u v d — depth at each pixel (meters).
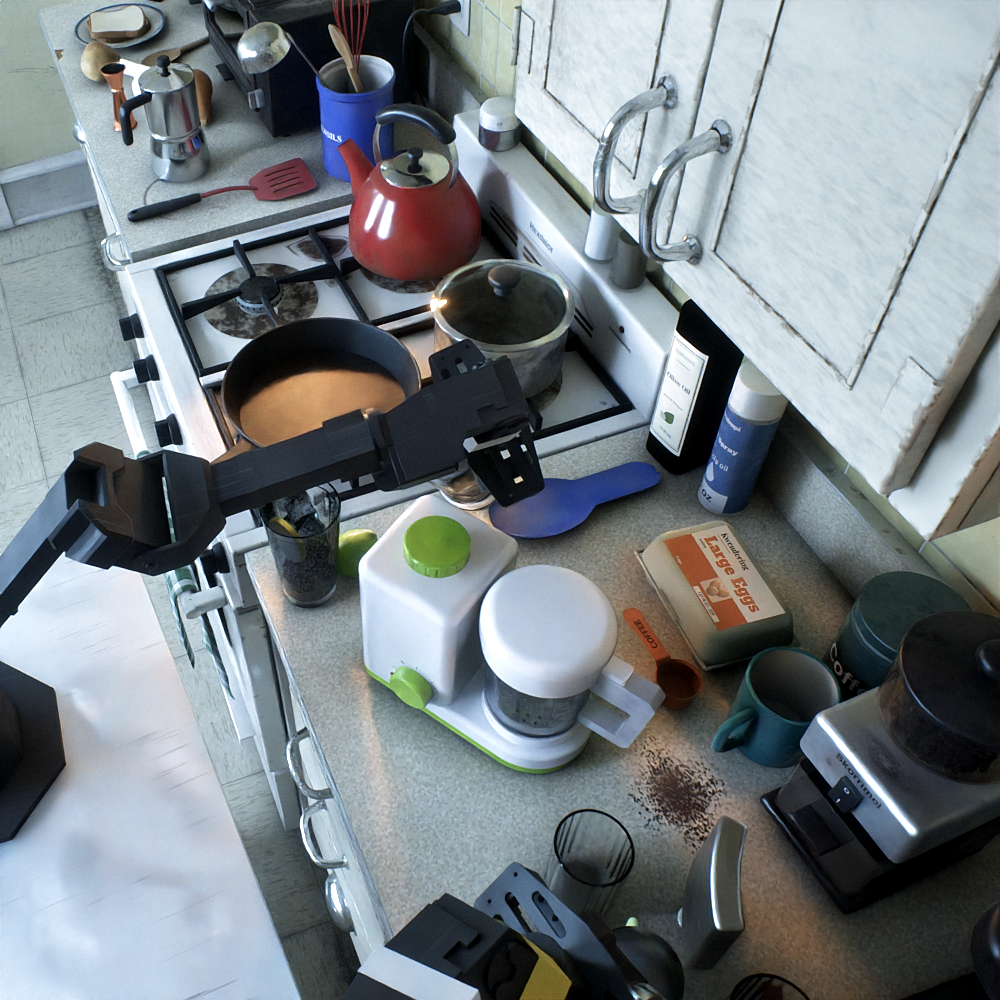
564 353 1.440
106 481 0.806
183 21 2.160
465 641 0.975
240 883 0.944
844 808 0.849
